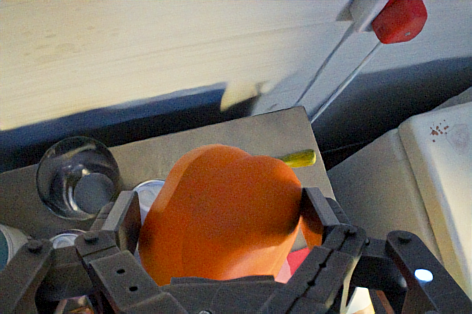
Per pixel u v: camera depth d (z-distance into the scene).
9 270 0.107
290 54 0.538
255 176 0.163
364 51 0.596
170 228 0.155
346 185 0.828
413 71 0.762
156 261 0.153
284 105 0.749
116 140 0.671
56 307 0.120
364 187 0.750
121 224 0.139
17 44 0.340
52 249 0.120
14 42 0.336
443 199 0.536
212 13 0.393
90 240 0.124
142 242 0.158
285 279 0.463
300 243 0.480
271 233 0.155
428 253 0.116
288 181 0.167
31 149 0.593
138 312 0.083
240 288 0.105
